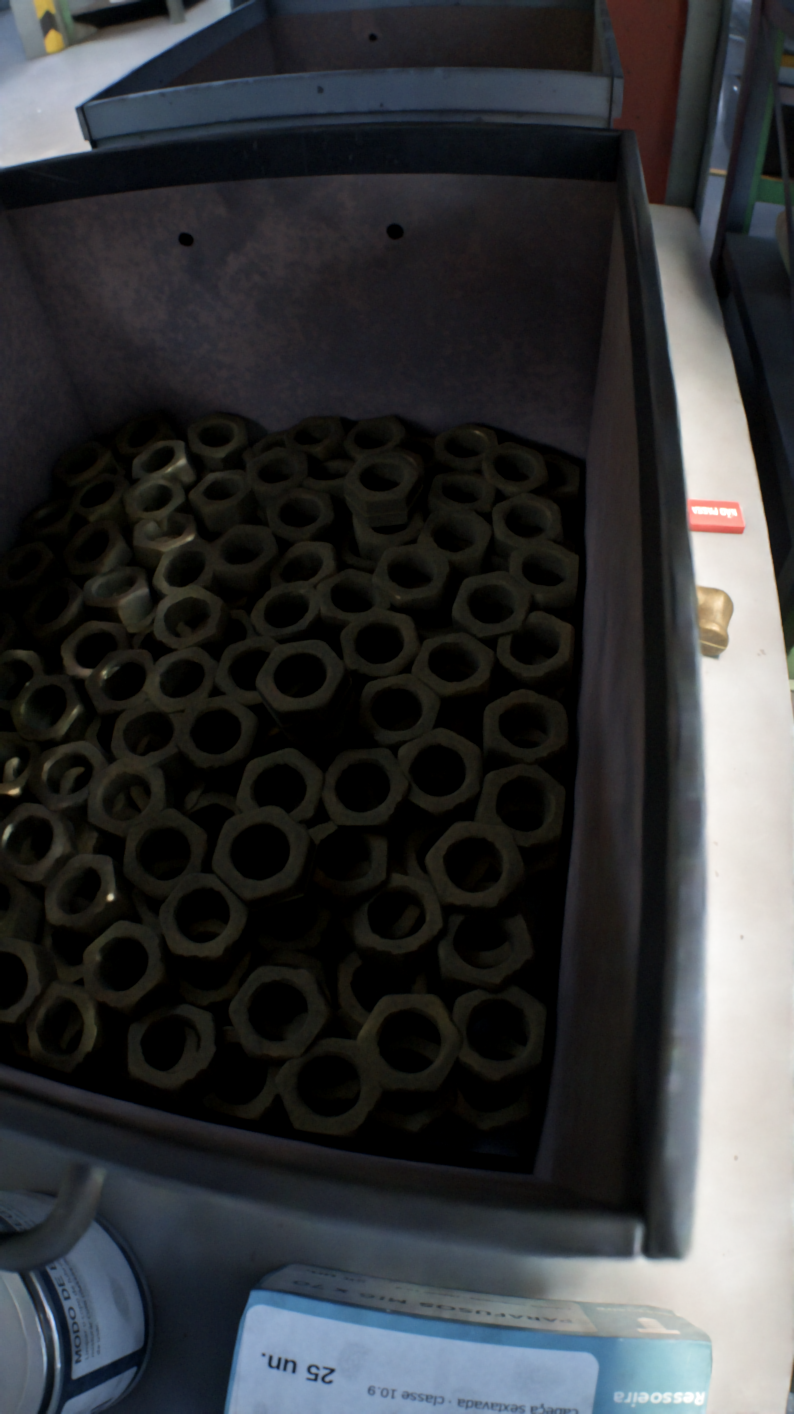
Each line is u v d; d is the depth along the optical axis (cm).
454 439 46.6
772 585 53.9
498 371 44.3
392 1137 28.9
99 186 36.2
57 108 215.7
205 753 35.4
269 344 44.7
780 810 44.6
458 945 31.5
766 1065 36.8
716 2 66.0
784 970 39.4
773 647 51.0
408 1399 23.0
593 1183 14.9
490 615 42.1
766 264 98.0
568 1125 20.7
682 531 16.7
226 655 38.0
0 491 42.9
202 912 32.7
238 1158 10.6
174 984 30.4
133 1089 34.2
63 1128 10.6
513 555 40.7
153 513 44.3
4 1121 10.7
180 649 38.9
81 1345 23.8
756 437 94.3
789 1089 35.9
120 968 32.0
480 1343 24.2
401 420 48.5
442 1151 32.4
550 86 38.5
